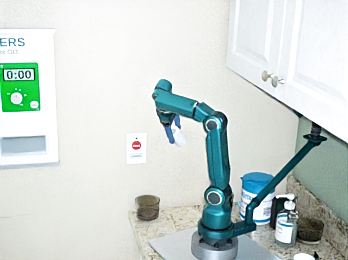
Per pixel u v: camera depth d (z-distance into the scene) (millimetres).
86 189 1830
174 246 1651
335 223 1683
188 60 1757
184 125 1835
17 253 1851
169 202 1927
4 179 1746
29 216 1813
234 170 1947
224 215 1546
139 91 1753
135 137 1800
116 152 1809
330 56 1104
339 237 1664
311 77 1187
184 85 1784
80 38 1647
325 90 1140
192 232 1738
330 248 1690
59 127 1730
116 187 1855
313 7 1162
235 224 1622
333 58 1093
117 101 1747
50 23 1609
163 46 1720
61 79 1677
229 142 1901
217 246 1564
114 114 1760
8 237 1821
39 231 1842
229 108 1854
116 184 1851
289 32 1279
